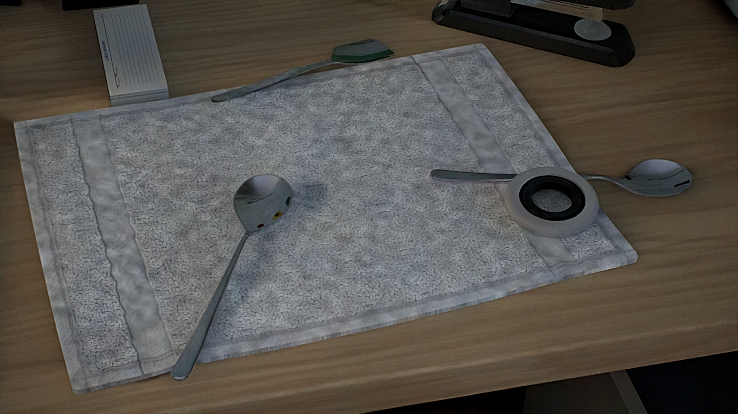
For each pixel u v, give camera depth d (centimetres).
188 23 95.0
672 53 93.7
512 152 83.7
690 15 97.7
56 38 93.0
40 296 73.1
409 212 78.8
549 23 93.5
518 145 84.3
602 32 92.8
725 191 81.8
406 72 90.3
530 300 73.9
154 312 71.8
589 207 78.2
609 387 131.4
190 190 79.8
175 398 67.7
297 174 81.3
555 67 91.9
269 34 94.2
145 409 67.0
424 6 97.6
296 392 68.4
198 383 68.5
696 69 92.2
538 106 88.3
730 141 85.8
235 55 92.0
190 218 77.8
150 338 70.3
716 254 77.3
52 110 86.5
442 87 89.0
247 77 90.0
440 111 86.9
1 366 69.0
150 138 83.7
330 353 70.4
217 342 70.2
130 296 72.7
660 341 72.8
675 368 146.9
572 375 73.0
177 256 75.3
